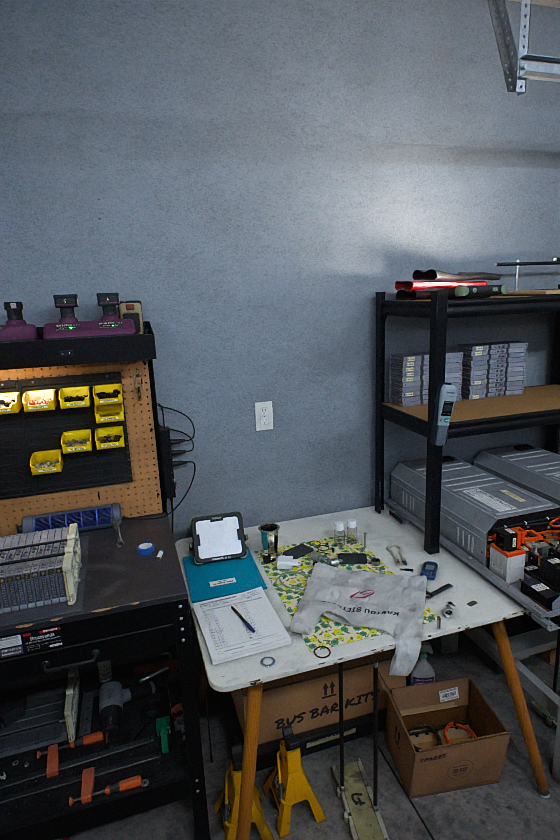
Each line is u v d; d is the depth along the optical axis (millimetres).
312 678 1888
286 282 2001
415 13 1934
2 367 1544
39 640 1365
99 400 1729
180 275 1878
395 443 2304
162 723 1771
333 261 2040
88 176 1723
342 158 1965
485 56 2051
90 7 1627
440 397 1711
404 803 1779
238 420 2060
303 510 2235
